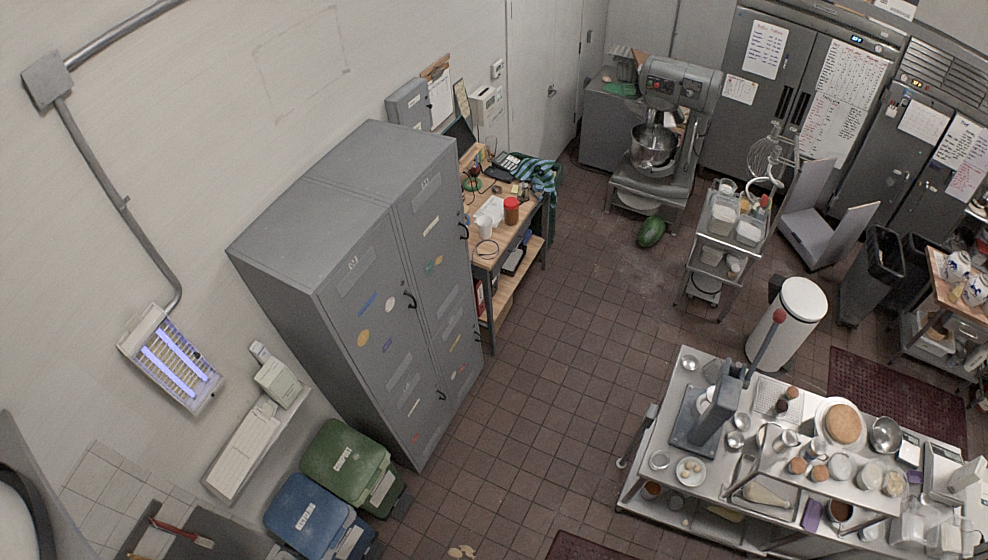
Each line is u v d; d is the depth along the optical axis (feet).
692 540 8.008
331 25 4.826
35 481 2.092
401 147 5.716
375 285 5.310
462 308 8.062
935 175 9.976
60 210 2.668
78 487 3.265
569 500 8.620
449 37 7.168
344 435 7.162
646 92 10.639
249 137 4.440
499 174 9.635
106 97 2.737
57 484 3.006
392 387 6.545
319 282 4.361
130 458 3.937
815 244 11.962
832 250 11.359
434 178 5.688
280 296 4.753
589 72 15.071
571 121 15.146
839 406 5.998
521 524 8.332
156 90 3.175
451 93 7.805
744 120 12.274
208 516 5.340
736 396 5.263
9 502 1.745
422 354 7.165
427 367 7.508
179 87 3.390
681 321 11.220
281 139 4.892
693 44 14.036
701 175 14.816
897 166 10.529
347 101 5.673
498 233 8.661
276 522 6.175
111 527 3.718
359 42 5.390
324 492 6.576
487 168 9.716
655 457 6.090
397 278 5.724
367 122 6.135
